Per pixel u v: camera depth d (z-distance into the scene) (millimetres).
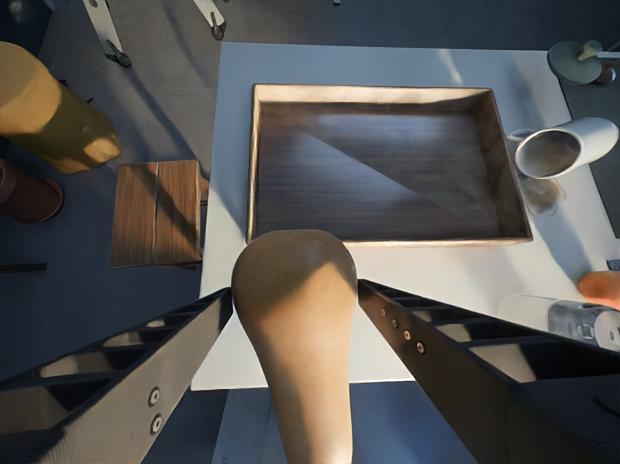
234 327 319
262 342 89
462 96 395
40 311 975
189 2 1451
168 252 623
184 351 63
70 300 991
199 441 890
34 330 957
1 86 783
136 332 63
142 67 1311
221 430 892
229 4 1465
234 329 318
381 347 322
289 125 396
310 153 385
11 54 817
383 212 365
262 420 907
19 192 914
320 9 1495
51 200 1050
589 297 341
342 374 93
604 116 442
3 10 1148
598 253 374
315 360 86
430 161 392
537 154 407
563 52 378
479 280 353
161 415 51
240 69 430
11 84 787
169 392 55
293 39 1421
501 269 359
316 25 1459
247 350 313
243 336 317
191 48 1363
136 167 680
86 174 1136
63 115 912
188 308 85
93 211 1092
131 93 1265
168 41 1367
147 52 1339
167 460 871
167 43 1363
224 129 397
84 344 953
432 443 928
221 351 311
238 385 302
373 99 396
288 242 94
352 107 411
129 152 1177
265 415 911
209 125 1240
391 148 395
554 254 370
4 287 992
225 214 359
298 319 84
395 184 378
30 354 935
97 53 1319
